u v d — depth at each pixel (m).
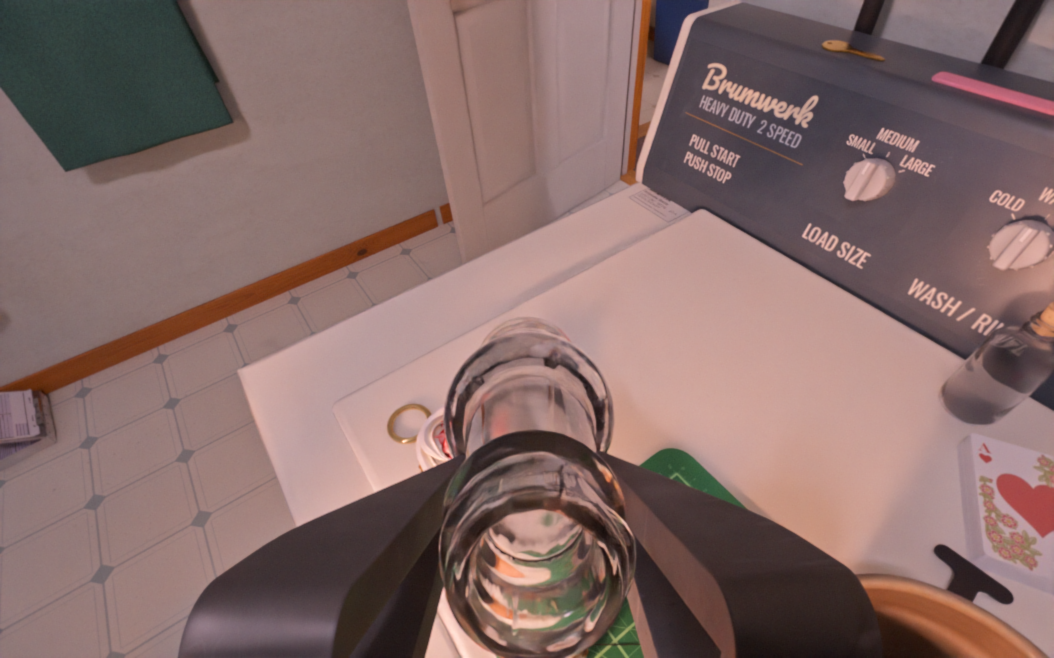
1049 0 0.436
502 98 1.609
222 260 1.711
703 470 0.343
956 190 0.388
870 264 0.446
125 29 1.179
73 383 1.648
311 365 0.455
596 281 0.481
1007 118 0.357
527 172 1.868
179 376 1.648
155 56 1.235
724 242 0.513
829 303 0.448
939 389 0.382
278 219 1.741
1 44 1.078
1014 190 0.361
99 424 1.533
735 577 0.068
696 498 0.099
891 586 0.201
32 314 1.481
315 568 0.072
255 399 0.433
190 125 1.359
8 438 1.407
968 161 0.378
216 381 1.627
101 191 1.406
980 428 0.359
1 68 1.097
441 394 0.400
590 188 2.190
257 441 1.468
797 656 0.064
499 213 1.871
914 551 0.305
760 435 0.363
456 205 1.704
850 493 0.331
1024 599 0.285
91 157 1.278
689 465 0.346
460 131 1.558
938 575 0.296
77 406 1.583
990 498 0.308
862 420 0.367
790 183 0.484
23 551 1.279
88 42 1.148
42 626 1.159
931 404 0.374
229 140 1.516
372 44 1.592
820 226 0.471
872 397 0.380
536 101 1.713
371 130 1.750
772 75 0.474
